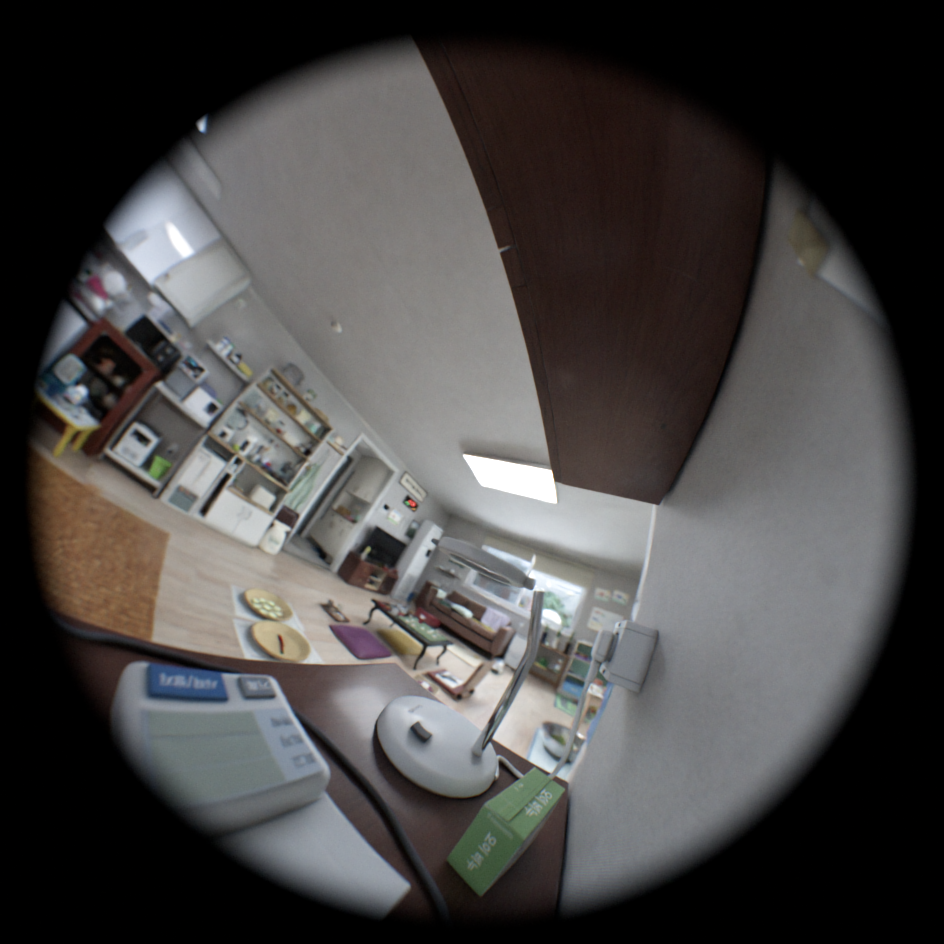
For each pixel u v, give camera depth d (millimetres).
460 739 197
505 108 68
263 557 2123
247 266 1491
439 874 55
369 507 3981
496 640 3297
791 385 68
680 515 239
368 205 858
